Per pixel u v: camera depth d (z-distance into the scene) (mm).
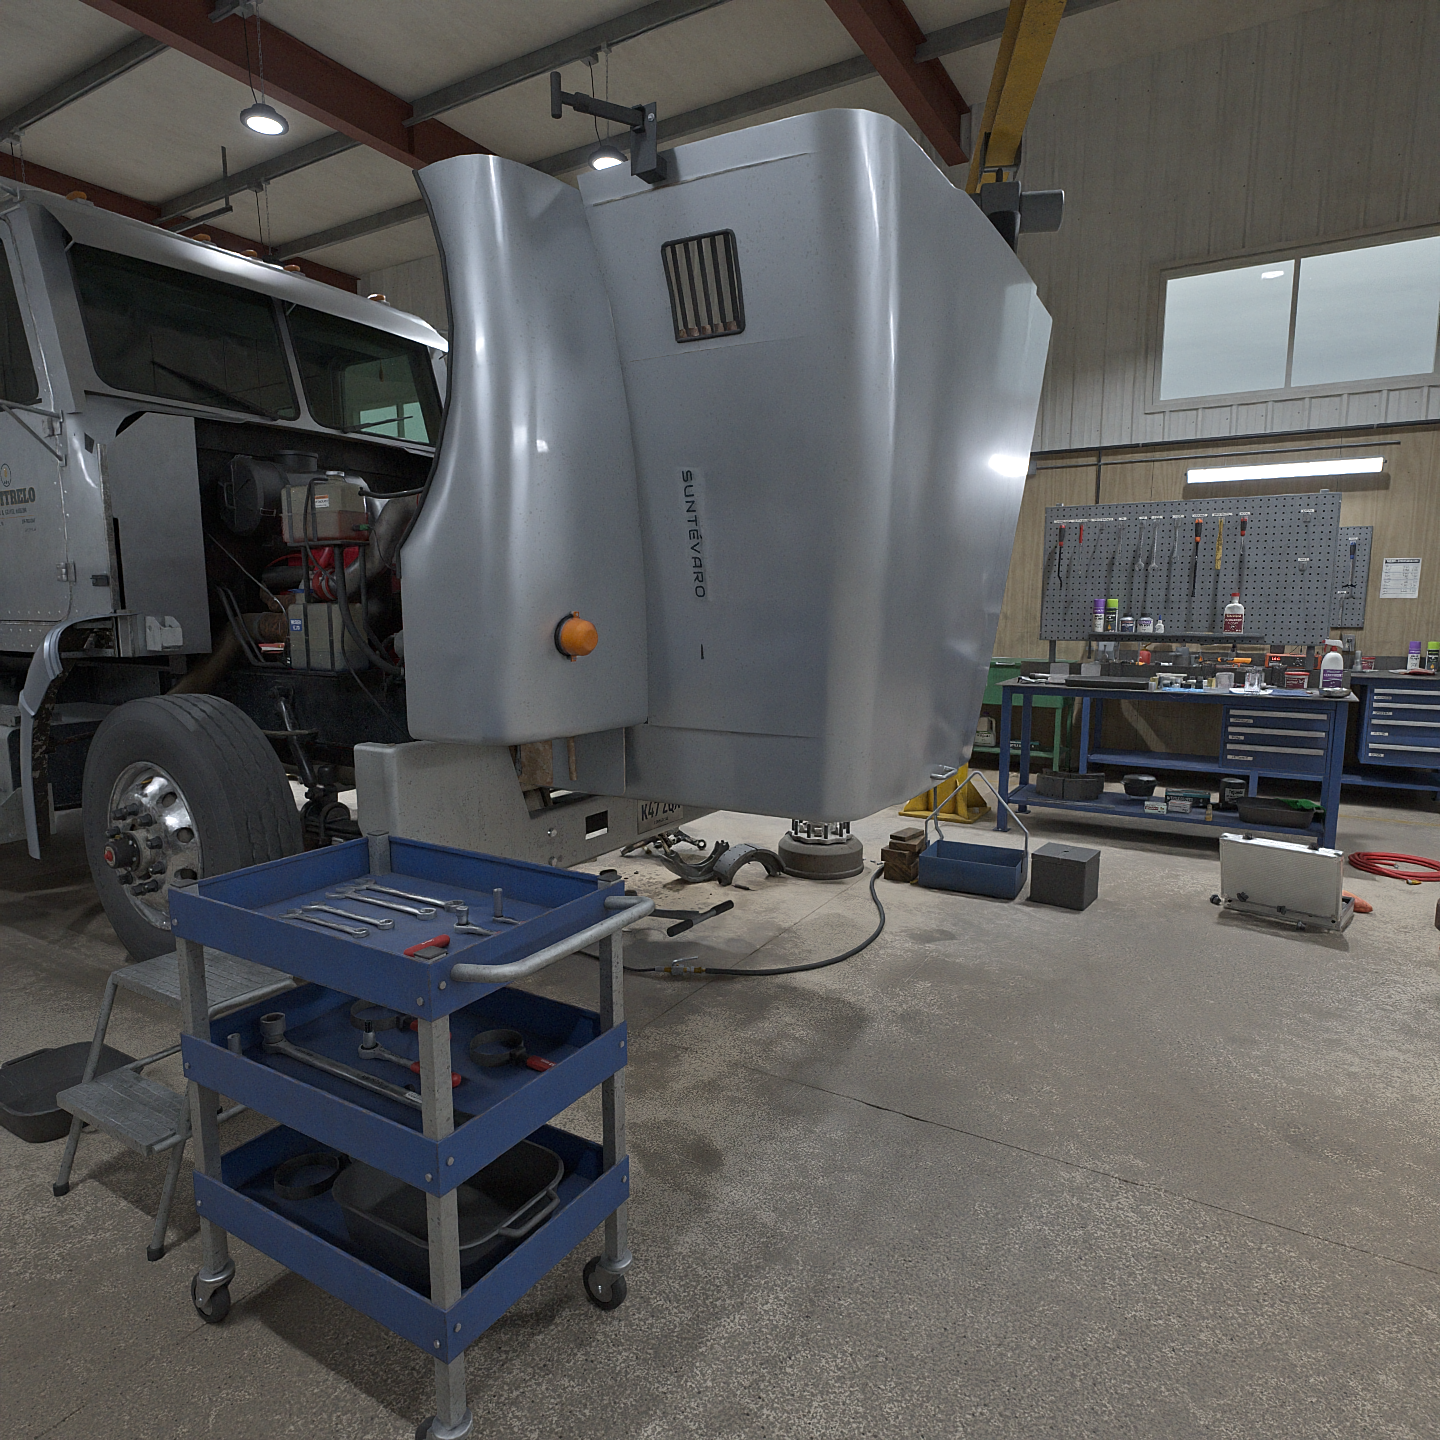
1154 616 5510
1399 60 6113
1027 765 5983
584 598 2269
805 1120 2460
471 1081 1666
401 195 9152
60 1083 2645
